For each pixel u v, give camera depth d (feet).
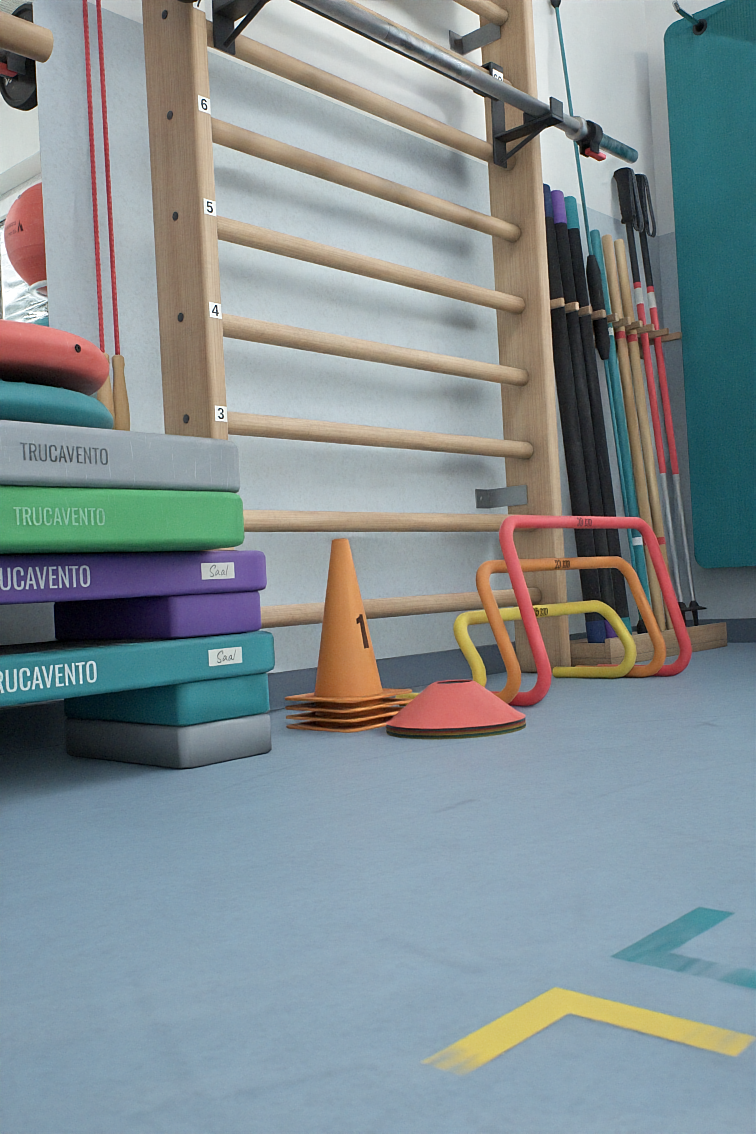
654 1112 1.310
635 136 9.389
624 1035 1.532
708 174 8.918
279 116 6.263
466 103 7.605
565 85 8.387
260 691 4.369
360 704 5.030
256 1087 1.435
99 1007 1.748
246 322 5.471
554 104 6.822
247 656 4.285
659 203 9.589
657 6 9.550
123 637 4.302
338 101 6.637
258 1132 1.315
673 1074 1.406
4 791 3.837
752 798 3.037
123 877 2.558
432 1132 1.292
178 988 1.813
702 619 9.418
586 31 8.868
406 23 7.160
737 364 8.795
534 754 3.996
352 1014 1.662
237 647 4.248
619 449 8.171
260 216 6.115
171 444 3.761
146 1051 1.568
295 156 5.786
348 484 6.531
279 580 6.081
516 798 3.218
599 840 2.657
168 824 3.125
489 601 5.496
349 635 5.073
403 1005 1.686
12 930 2.189
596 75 8.951
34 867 2.703
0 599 3.524
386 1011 1.666
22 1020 1.711
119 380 5.162
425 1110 1.347
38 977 1.905
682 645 6.508
